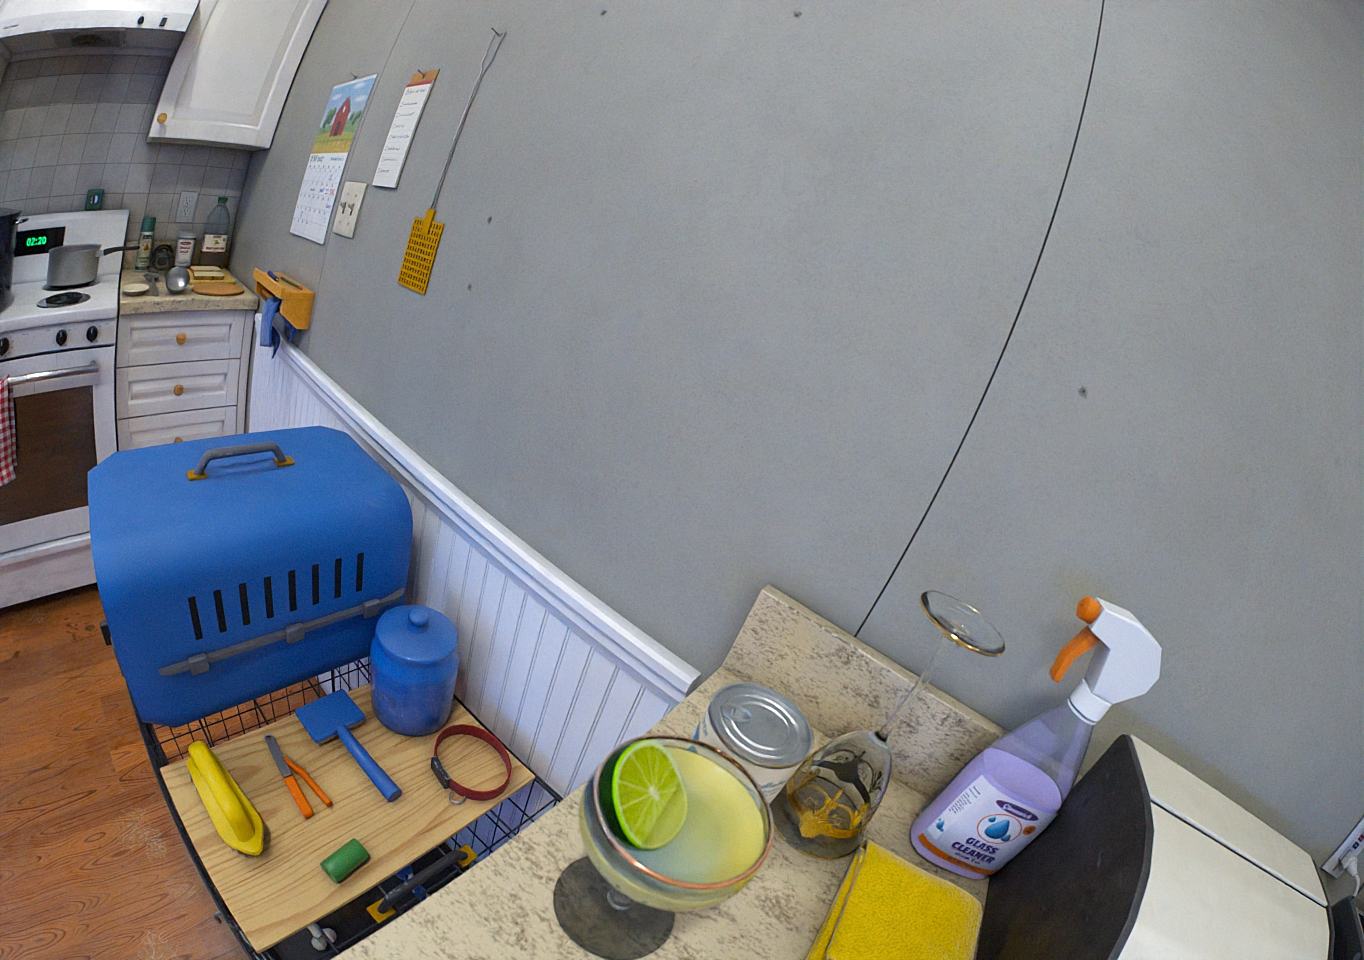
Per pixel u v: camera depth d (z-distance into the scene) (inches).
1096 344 13.20
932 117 14.22
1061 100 11.53
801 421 19.07
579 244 22.77
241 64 34.00
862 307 17.16
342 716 25.03
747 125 17.75
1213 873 6.70
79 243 31.88
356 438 35.62
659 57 18.87
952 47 12.94
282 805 19.43
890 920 11.34
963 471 16.36
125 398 37.38
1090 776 12.38
